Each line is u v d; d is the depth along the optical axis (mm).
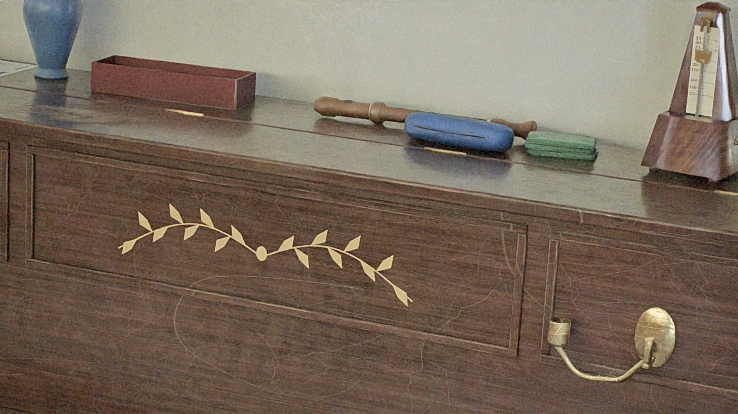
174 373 2650
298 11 2857
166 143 2529
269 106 2799
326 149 2546
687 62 2512
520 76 2740
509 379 2449
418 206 2448
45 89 2827
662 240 2328
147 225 2615
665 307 2345
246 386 2608
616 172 2511
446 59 2779
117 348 2679
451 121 2586
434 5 2769
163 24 2953
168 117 2685
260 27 2888
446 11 2763
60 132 2588
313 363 2559
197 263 2597
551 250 2383
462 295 2450
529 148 2586
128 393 2688
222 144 2540
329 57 2853
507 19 2729
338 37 2840
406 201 2453
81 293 2683
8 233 2711
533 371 2434
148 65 2868
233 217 2560
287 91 2893
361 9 2816
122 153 2607
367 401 2539
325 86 2866
